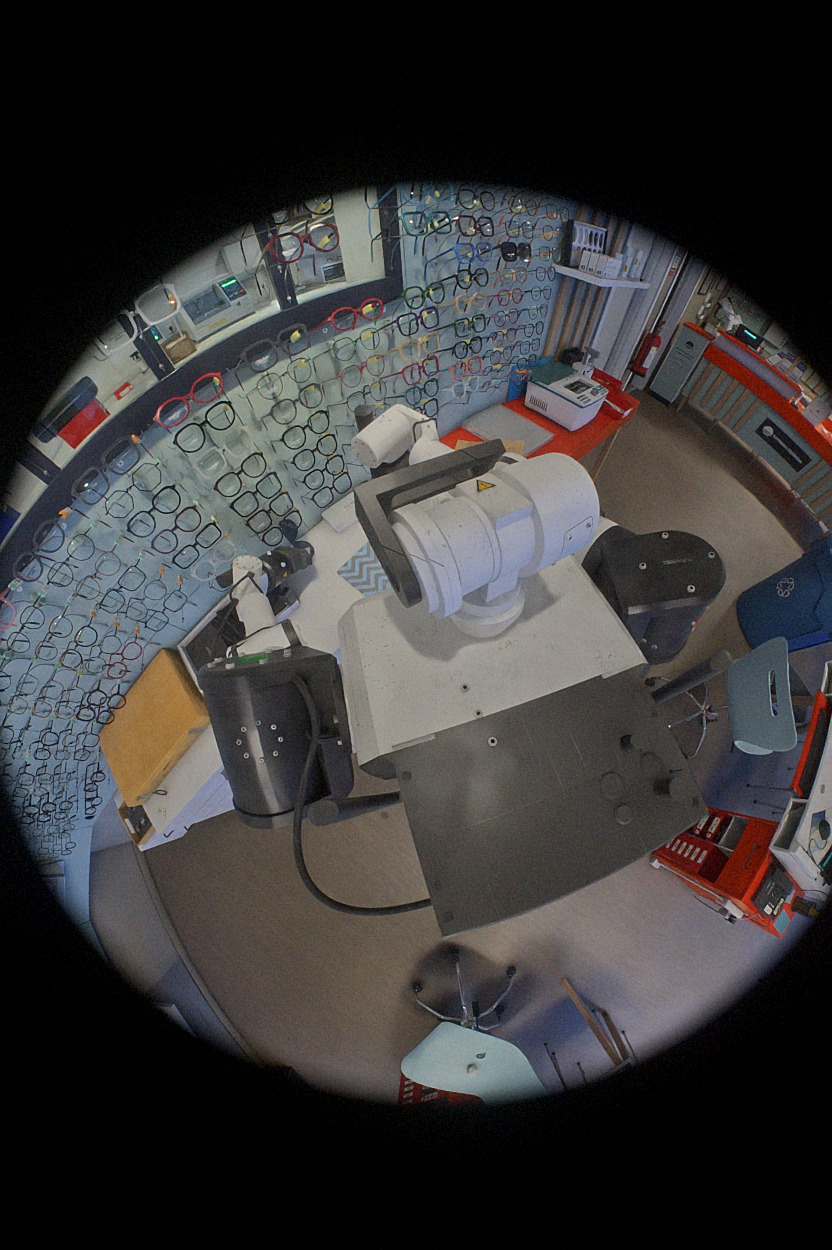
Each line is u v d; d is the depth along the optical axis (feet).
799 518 6.666
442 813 0.520
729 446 7.490
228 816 4.256
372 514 0.394
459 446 3.303
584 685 0.624
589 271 1.785
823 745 2.353
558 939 3.686
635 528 6.016
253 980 3.256
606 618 0.706
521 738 0.580
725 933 3.351
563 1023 3.049
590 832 0.483
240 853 4.070
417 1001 3.007
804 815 2.018
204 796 2.357
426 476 0.409
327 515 2.881
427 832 0.509
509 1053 1.882
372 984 3.420
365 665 0.687
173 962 2.871
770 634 4.564
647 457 6.831
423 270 1.438
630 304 4.062
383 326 1.552
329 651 2.559
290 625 1.485
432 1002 3.317
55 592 1.163
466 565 0.425
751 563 5.884
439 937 3.750
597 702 0.603
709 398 6.429
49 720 1.379
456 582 0.410
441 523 0.409
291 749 0.698
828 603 3.058
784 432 5.151
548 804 0.518
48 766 1.570
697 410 8.090
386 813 4.375
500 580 0.545
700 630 5.299
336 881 4.018
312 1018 3.067
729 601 5.522
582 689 0.620
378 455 1.402
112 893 2.714
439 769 0.561
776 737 2.177
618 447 6.885
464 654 0.684
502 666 0.662
